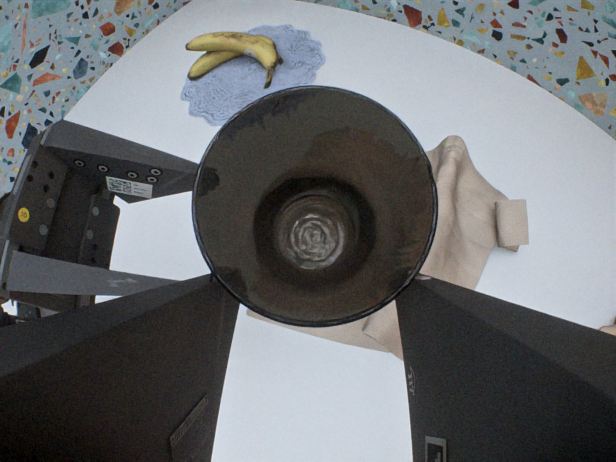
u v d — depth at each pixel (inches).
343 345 12.65
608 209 12.16
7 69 15.17
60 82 21.20
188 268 15.10
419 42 18.73
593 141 13.79
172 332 2.18
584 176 13.17
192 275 14.93
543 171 13.79
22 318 13.47
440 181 11.93
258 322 13.59
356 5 20.55
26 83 17.85
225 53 19.35
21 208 3.95
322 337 12.80
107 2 19.95
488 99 16.04
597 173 13.03
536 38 13.11
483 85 16.50
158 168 5.72
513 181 13.91
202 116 18.84
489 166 14.44
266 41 19.08
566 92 14.49
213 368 3.01
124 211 17.26
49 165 4.64
